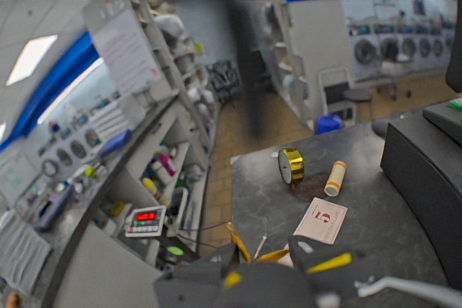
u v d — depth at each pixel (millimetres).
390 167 242
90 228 577
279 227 287
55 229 540
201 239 1545
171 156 1690
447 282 76
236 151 2493
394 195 229
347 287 75
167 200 1235
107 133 1254
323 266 90
